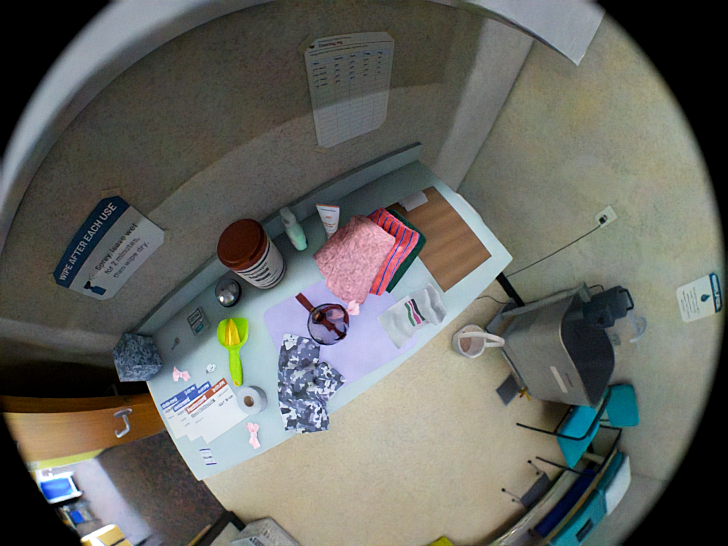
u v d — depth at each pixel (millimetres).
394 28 239
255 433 454
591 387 706
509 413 1233
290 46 210
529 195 905
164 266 426
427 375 1352
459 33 274
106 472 830
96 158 139
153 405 554
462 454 1163
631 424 439
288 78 268
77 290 230
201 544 502
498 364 1353
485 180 1124
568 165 593
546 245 969
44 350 167
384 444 1216
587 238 685
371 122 476
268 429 474
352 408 1295
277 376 517
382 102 429
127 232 279
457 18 225
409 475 1134
